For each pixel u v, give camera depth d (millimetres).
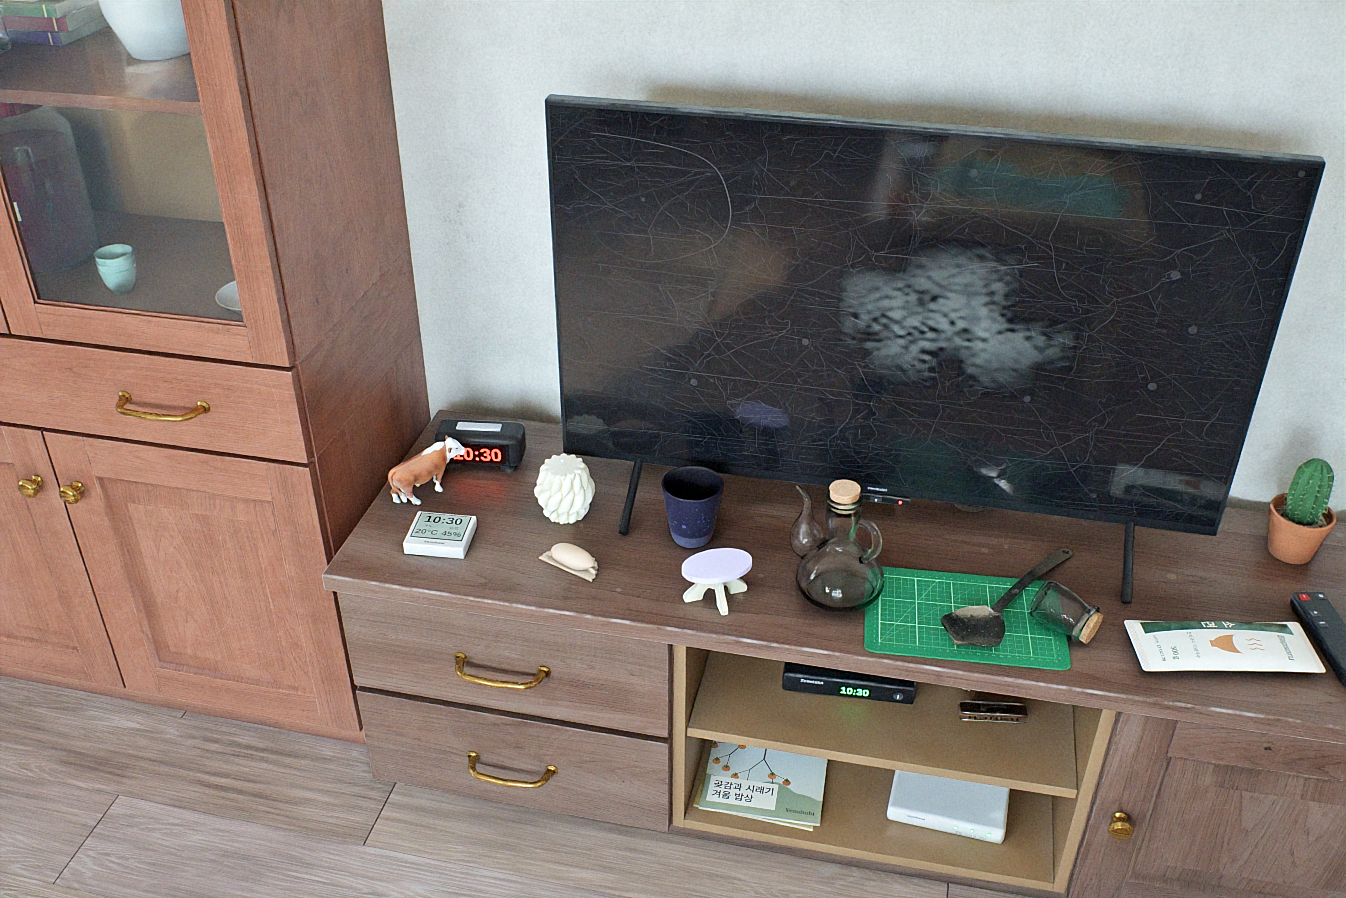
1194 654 1620
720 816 1966
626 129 1627
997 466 1778
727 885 1950
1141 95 1686
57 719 2235
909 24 1704
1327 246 1739
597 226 1712
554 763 1925
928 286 1653
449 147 1956
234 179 1578
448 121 1932
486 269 2061
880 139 1561
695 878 1961
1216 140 1696
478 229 2024
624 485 1982
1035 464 1763
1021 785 1780
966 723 1870
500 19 1826
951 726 1865
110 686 2201
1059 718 1878
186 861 1981
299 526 1883
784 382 1781
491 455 1990
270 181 1603
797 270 1682
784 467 1859
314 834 2029
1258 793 1653
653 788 1906
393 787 2112
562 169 1678
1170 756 1652
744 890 1943
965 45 1702
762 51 1768
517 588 1773
